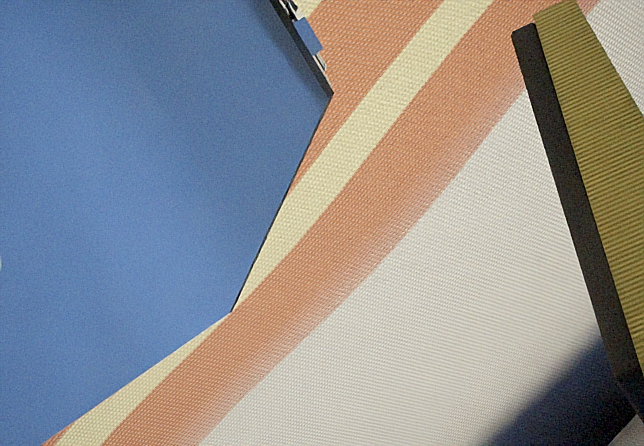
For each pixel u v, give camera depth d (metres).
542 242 0.538
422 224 0.500
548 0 0.452
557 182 0.115
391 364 0.546
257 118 0.327
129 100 0.307
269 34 0.312
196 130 0.321
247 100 0.322
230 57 0.312
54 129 0.303
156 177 0.325
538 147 0.500
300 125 0.334
